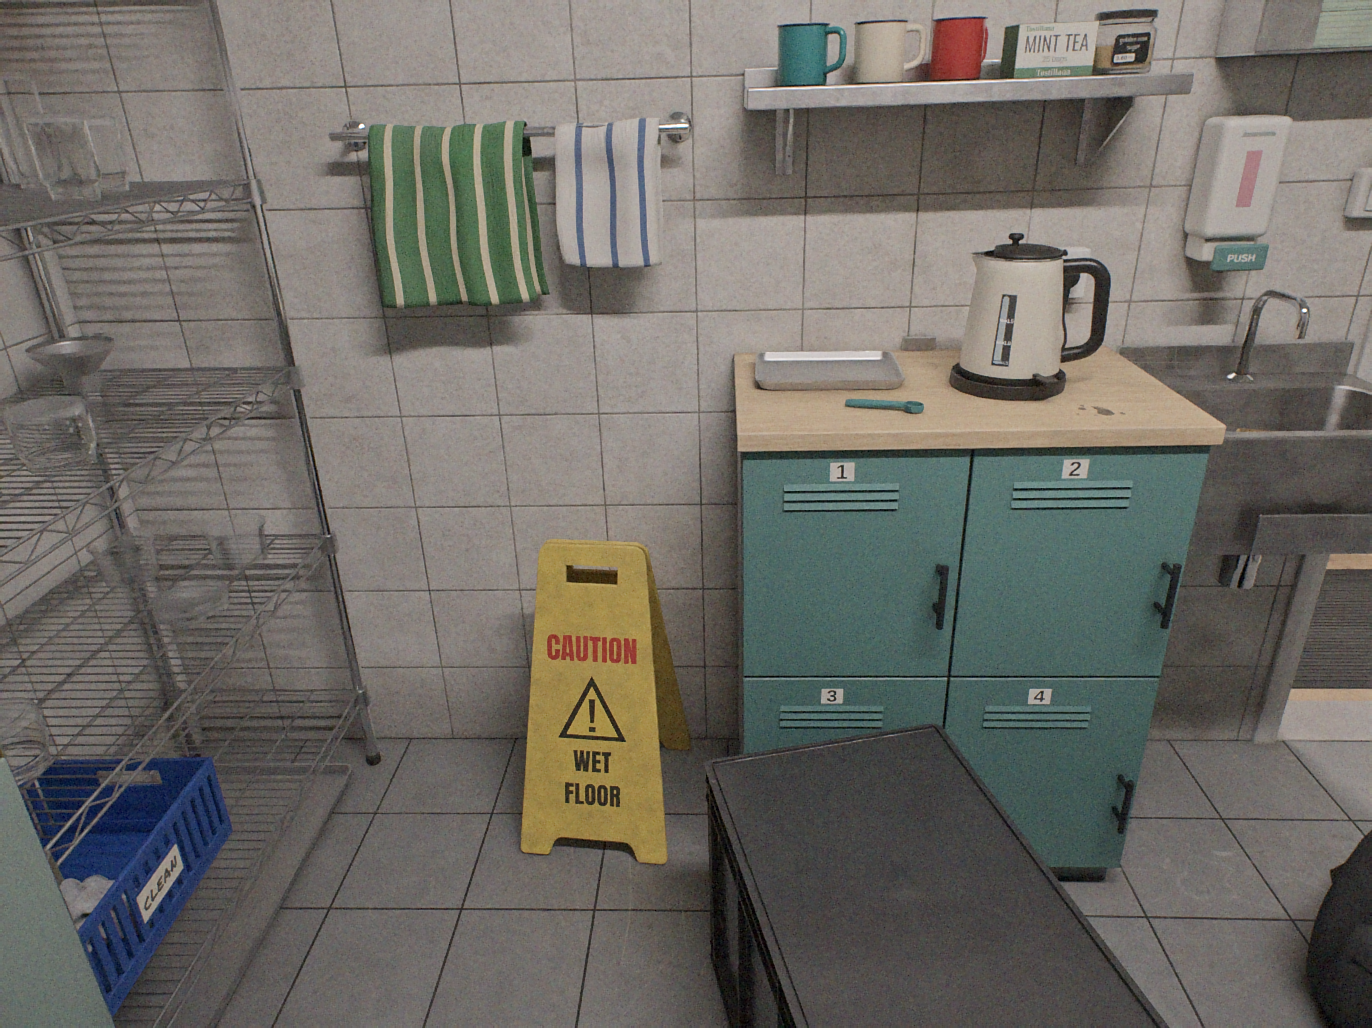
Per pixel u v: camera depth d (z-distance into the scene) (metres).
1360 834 1.853
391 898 1.770
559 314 1.770
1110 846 1.684
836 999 1.076
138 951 1.387
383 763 2.127
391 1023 1.533
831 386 1.542
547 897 1.760
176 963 1.651
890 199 1.662
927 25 1.547
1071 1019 1.047
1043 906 1.188
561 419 1.858
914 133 1.615
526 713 2.163
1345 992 1.408
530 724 1.813
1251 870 1.776
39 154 1.687
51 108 1.654
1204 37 1.540
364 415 1.871
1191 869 1.781
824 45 1.445
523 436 1.876
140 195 1.381
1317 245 1.669
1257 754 2.074
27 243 1.660
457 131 1.565
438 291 1.664
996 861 1.258
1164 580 1.457
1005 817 1.332
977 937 1.148
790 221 1.684
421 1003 1.565
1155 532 1.424
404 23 1.575
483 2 1.557
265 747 2.193
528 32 1.573
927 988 1.086
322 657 2.119
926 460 1.389
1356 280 1.691
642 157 1.556
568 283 1.745
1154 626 1.492
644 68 1.589
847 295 1.735
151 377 1.703
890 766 1.437
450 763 2.120
